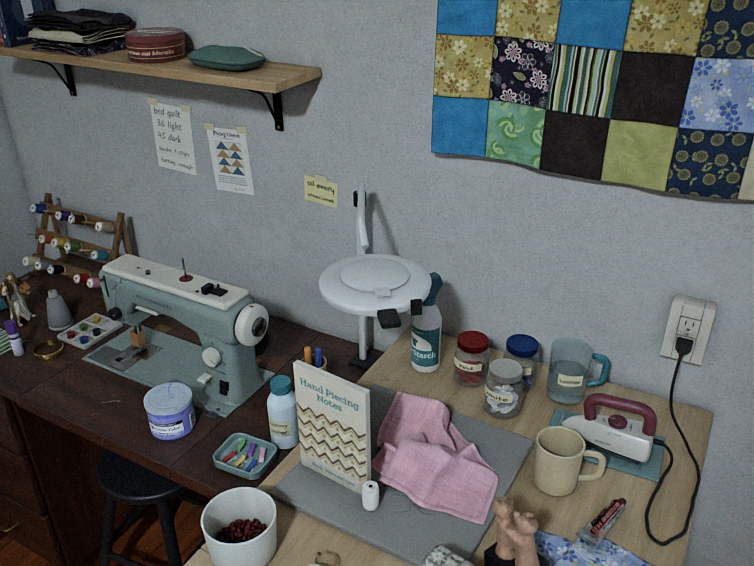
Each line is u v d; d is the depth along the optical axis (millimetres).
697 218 1182
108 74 1746
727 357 1264
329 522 1082
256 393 1537
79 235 2120
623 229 1256
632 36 1079
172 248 1923
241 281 1840
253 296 1842
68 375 1604
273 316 1837
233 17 1479
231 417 1467
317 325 1768
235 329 1404
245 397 1518
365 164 1476
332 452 1120
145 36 1443
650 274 1268
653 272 1263
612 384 1390
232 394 1499
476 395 1365
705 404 1327
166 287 1466
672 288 1259
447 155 1368
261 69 1405
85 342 1711
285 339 1724
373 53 1351
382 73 1361
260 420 1458
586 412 1216
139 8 1599
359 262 1170
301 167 1567
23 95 1955
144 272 1520
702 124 1079
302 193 1599
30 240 2203
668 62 1072
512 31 1169
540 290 1398
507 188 1335
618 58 1103
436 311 1373
